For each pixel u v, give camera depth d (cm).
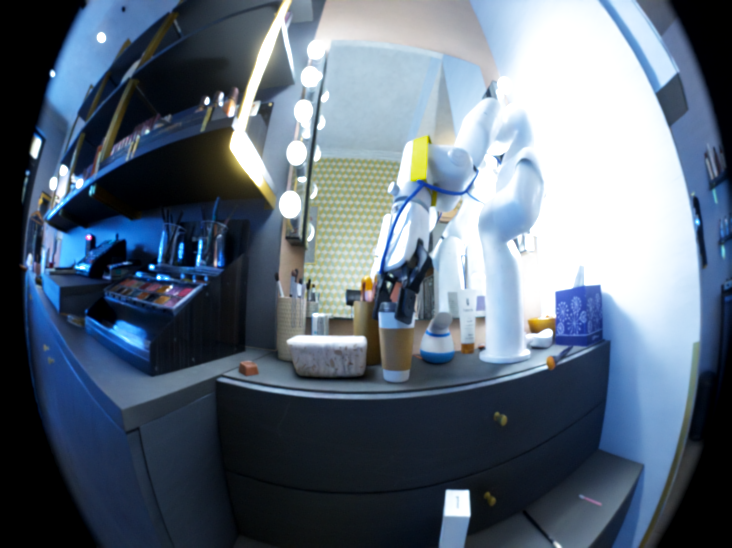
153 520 6.4
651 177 19.9
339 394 28.6
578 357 31.7
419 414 27.8
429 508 25.4
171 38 51.0
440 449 27.2
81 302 17.5
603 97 30.7
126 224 50.7
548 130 57.0
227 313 39.2
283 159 61.0
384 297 40.1
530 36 54.4
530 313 64.0
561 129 50.7
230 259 48.5
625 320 29.5
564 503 21.4
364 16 78.1
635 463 14.4
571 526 15.4
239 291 44.8
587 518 14.2
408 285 32.8
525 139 49.8
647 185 21.6
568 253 52.5
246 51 49.1
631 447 18.0
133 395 10.9
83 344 10.1
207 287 32.3
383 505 25.0
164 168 36.4
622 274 31.5
